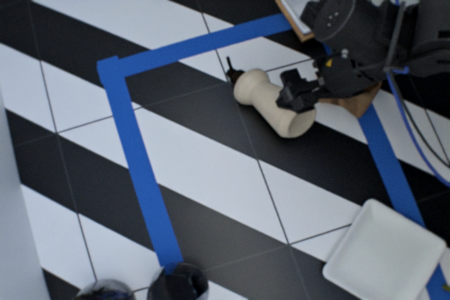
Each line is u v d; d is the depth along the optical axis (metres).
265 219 0.632
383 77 0.432
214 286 0.611
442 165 0.647
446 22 0.332
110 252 0.623
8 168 0.625
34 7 0.722
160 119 0.670
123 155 0.657
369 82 0.447
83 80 0.687
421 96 0.673
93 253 0.623
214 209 0.636
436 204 0.633
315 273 0.613
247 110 0.671
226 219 0.633
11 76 0.691
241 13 0.711
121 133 0.665
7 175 0.614
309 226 0.629
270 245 0.623
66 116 0.673
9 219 0.575
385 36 0.365
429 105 0.670
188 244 0.625
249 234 0.627
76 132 0.667
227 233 0.628
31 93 0.684
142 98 0.678
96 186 0.647
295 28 0.664
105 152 0.659
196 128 0.666
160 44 0.700
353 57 0.407
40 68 0.694
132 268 0.618
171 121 0.669
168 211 0.637
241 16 0.710
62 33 0.708
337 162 0.650
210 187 0.644
